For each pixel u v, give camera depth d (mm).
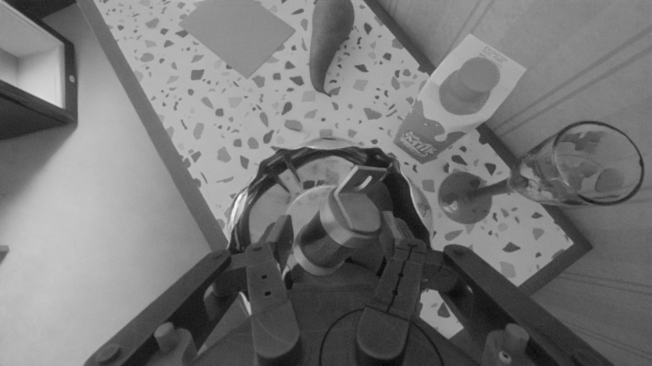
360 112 327
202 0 374
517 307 69
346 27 305
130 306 884
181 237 927
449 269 96
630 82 192
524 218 292
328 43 303
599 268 315
